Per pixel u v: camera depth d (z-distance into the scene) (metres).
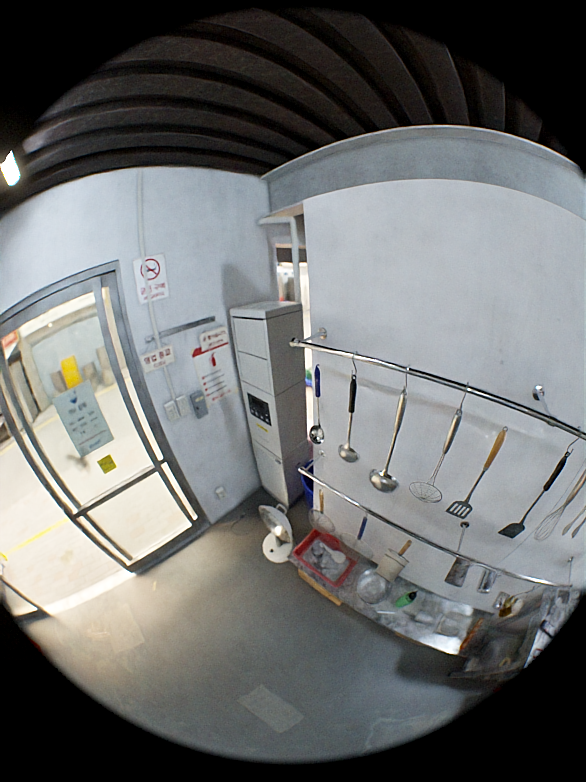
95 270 0.728
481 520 0.497
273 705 0.365
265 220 1.308
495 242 0.280
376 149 0.710
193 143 0.618
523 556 0.324
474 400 0.461
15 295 0.356
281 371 1.364
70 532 1.268
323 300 0.722
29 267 0.384
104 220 0.645
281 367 1.355
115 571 1.122
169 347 1.157
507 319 0.329
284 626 0.975
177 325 1.189
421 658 0.507
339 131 0.685
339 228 0.568
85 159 0.308
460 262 0.373
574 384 0.193
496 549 0.441
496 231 0.265
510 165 0.256
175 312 1.156
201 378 1.413
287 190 1.220
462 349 0.450
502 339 0.355
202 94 0.288
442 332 0.479
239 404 1.726
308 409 3.459
